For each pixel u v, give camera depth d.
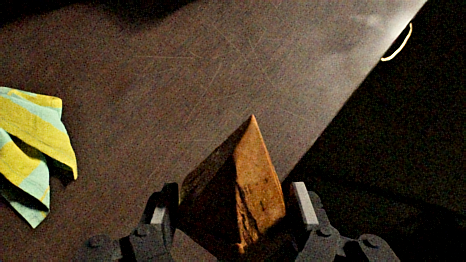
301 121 0.392
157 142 0.376
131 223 0.359
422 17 1.238
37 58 0.383
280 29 0.410
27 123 0.346
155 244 0.135
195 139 0.379
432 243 1.099
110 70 0.386
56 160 0.358
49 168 0.363
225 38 0.403
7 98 0.347
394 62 1.199
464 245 1.105
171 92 0.387
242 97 0.392
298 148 0.386
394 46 1.210
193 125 0.382
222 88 0.392
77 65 0.384
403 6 0.427
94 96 0.380
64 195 0.359
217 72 0.395
